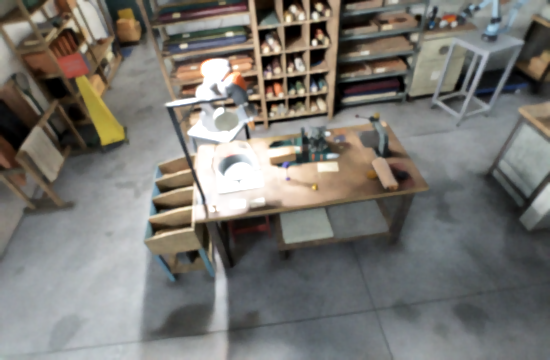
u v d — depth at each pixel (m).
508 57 4.555
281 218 2.929
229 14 3.255
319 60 3.907
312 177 2.436
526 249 2.746
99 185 3.871
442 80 3.968
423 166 3.568
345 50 3.944
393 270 2.744
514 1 3.971
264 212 2.271
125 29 6.760
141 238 3.249
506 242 2.813
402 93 4.391
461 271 2.672
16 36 3.978
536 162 2.772
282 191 2.366
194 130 3.020
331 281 2.732
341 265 2.828
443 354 2.251
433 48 3.856
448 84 4.260
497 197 3.167
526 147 2.856
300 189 2.362
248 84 4.238
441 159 3.616
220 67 2.218
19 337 2.630
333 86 3.954
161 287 2.844
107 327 2.629
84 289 2.898
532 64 4.327
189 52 3.508
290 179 2.444
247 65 3.720
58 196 3.566
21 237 3.406
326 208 2.991
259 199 2.331
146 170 3.981
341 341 2.386
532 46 4.461
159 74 5.809
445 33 3.749
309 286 2.721
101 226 3.411
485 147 3.680
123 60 6.422
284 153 2.524
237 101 2.060
